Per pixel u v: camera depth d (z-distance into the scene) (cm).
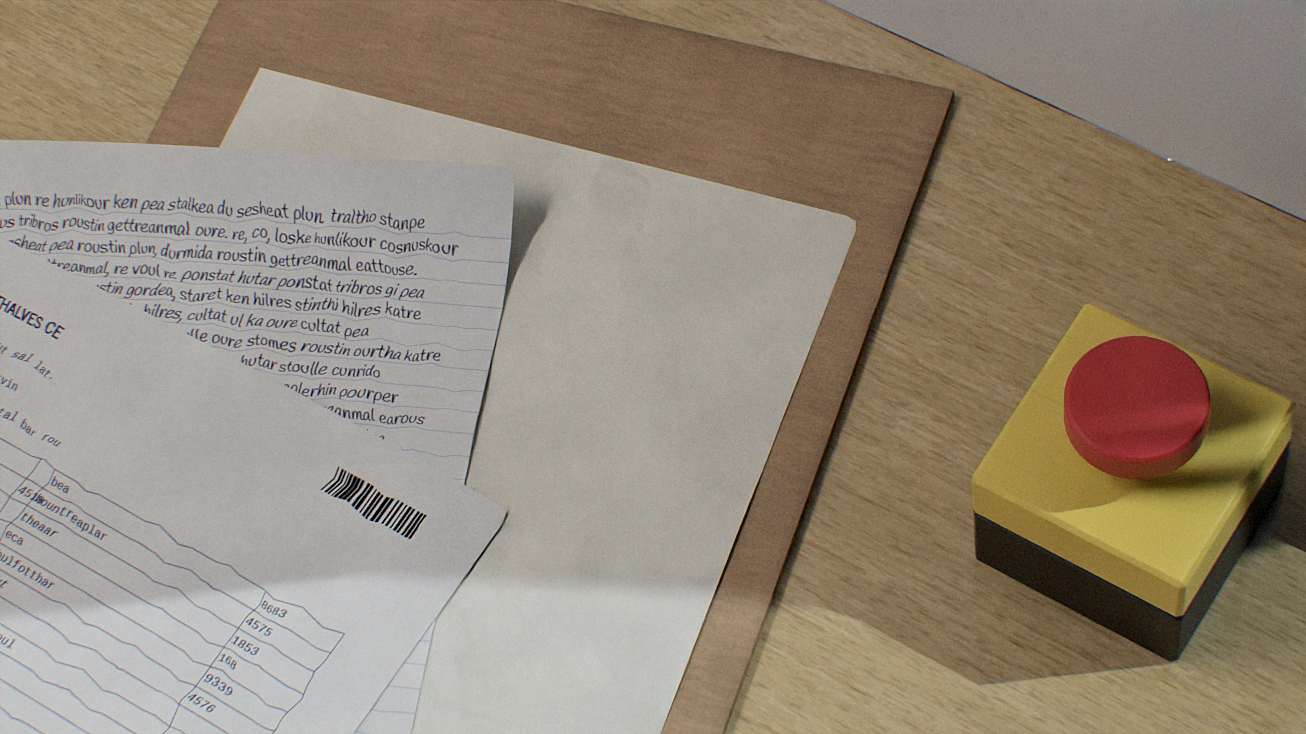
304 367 90.4
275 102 95.9
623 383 88.9
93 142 94.1
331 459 88.5
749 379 88.4
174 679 85.5
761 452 87.1
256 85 96.4
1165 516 79.0
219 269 92.7
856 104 93.1
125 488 88.9
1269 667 82.2
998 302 89.2
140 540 88.0
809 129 92.8
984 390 87.8
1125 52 87.6
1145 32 86.1
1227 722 81.5
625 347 89.5
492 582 85.9
